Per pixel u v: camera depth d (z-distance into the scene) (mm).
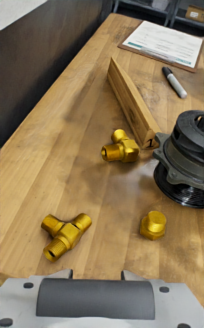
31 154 531
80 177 514
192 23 5314
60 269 390
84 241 426
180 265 427
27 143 549
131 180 532
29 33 553
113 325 112
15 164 507
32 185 481
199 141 456
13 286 196
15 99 585
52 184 491
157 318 159
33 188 477
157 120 686
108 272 399
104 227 450
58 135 582
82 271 393
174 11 4974
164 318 159
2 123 560
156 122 680
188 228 478
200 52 1048
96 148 576
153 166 570
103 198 490
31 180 488
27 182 484
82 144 576
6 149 528
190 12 4779
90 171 528
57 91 694
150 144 595
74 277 385
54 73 783
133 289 165
